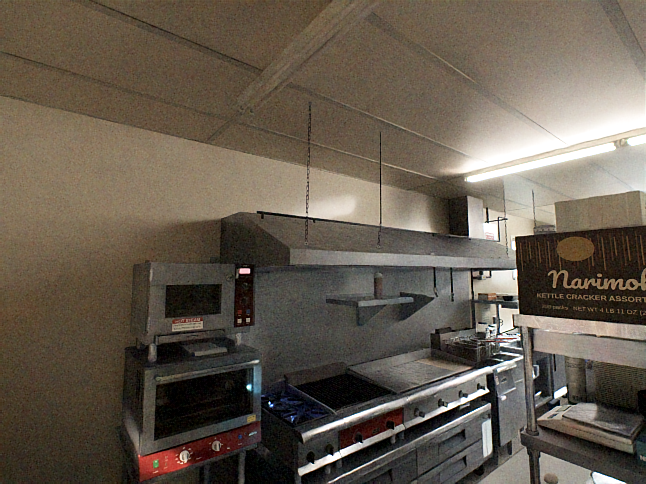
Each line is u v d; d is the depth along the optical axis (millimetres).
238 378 1973
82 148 2114
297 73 1570
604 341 985
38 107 1996
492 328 5125
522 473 1524
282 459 1962
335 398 2323
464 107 2061
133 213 2260
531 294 1124
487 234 4839
